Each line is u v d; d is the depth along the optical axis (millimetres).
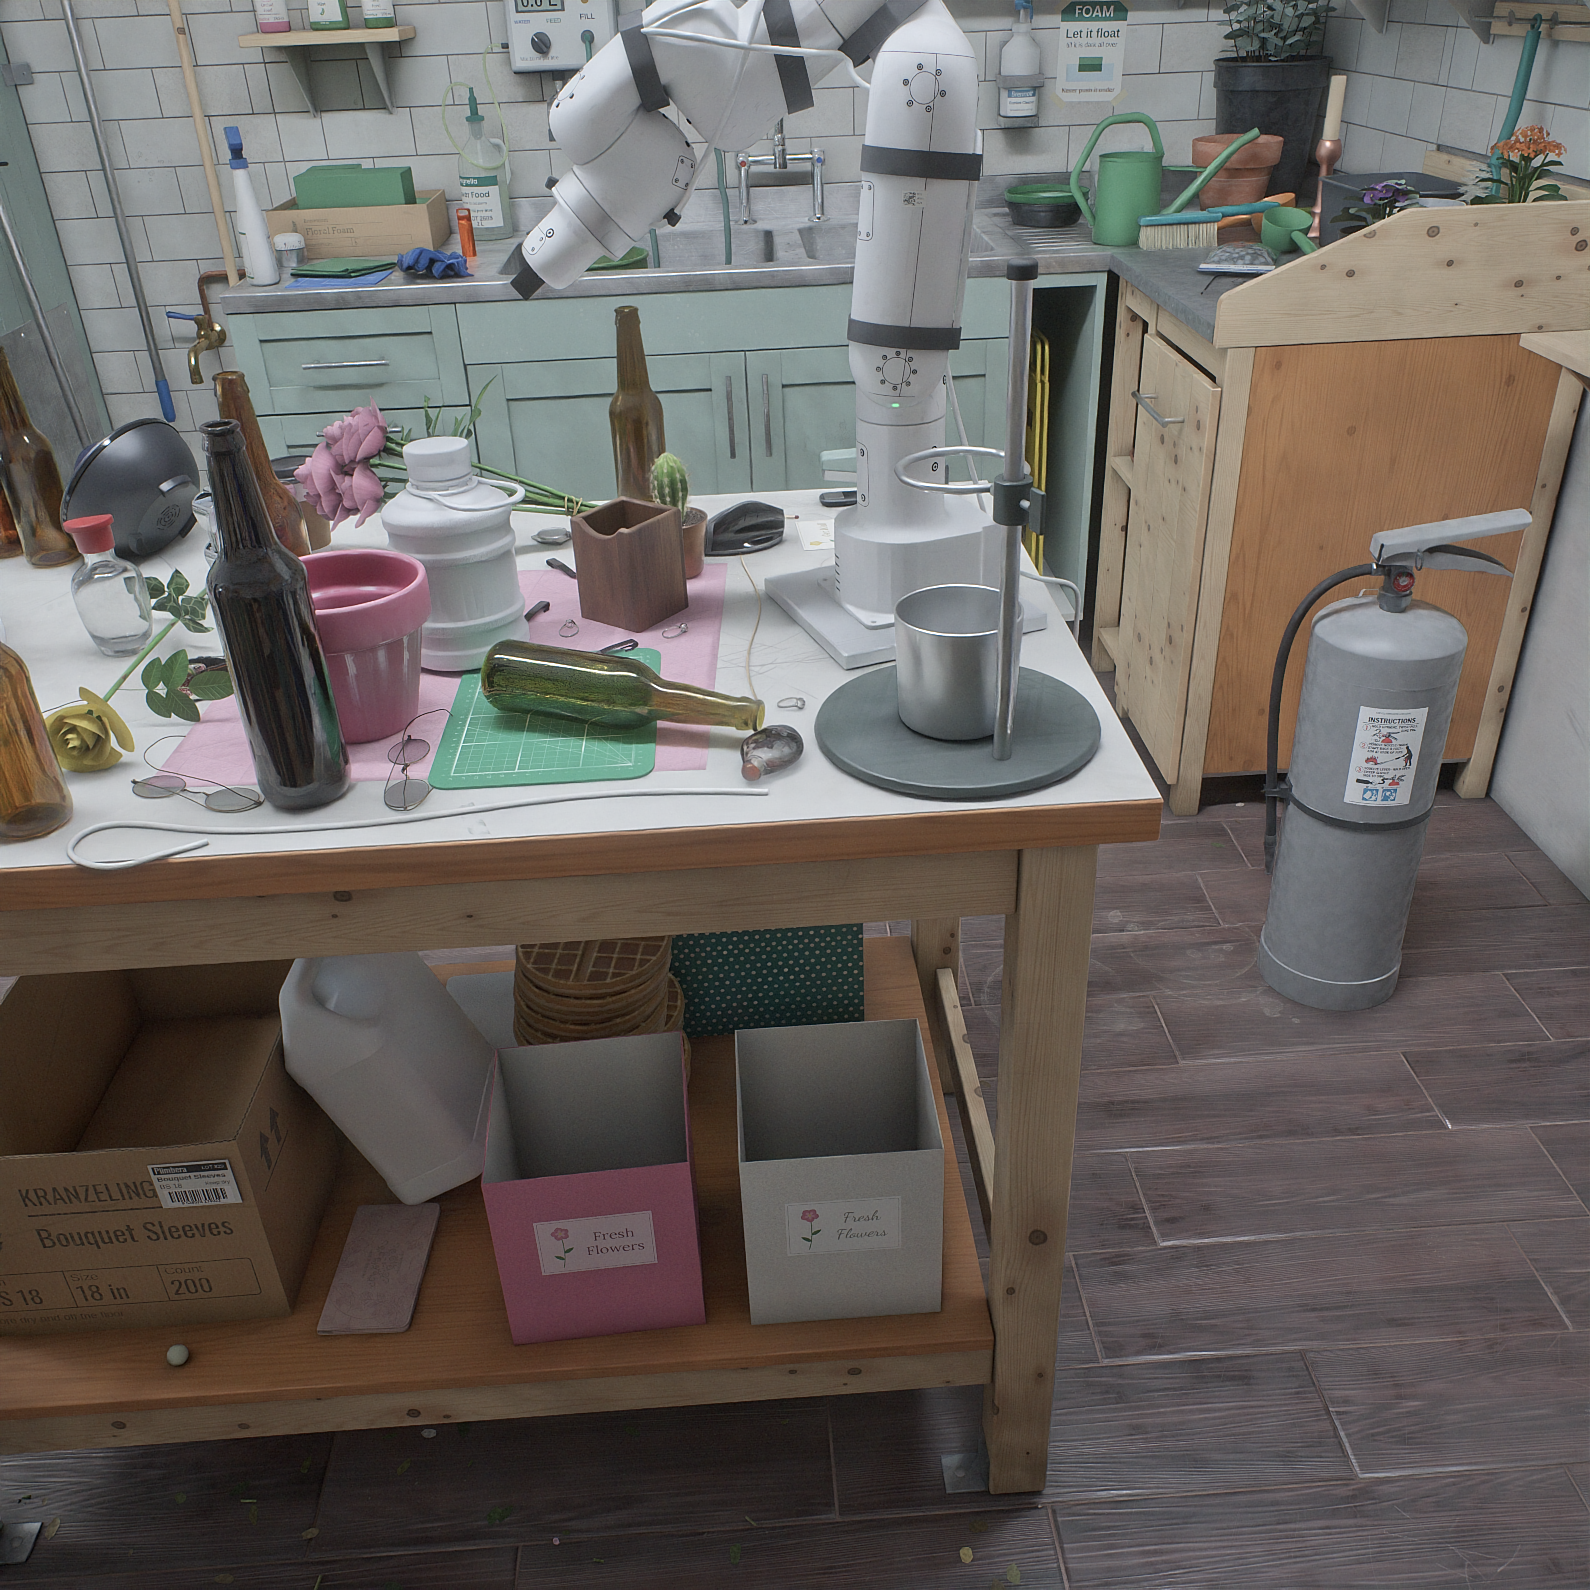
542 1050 1462
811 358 2893
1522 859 2520
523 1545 1489
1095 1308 1721
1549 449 2361
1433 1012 2170
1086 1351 1668
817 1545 1476
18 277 3086
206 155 3138
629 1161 1552
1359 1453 1543
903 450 1243
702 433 2965
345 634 1089
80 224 3273
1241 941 2343
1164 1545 1462
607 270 2940
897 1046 1489
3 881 1023
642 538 1301
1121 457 2974
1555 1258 1760
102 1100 1725
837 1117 1535
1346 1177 1888
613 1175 1305
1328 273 2196
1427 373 2286
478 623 1246
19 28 3072
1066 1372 1645
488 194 3165
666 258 3257
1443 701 1933
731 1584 1444
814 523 1578
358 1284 1467
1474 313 2240
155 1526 1521
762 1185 1320
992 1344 1396
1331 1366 1638
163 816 1073
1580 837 2421
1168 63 3232
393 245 3087
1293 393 2290
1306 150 3135
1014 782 1048
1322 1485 1514
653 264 3262
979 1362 1420
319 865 1031
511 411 2920
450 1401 1405
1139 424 2692
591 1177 1303
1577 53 2286
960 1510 1506
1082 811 1044
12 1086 1530
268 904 1101
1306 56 3161
